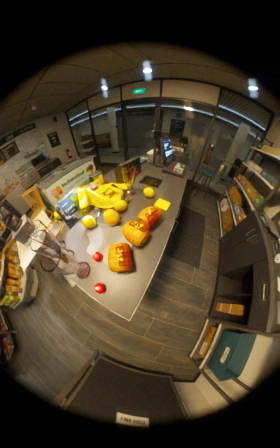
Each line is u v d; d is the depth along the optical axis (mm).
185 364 471
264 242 467
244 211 1209
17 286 570
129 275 339
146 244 406
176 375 374
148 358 579
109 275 336
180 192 615
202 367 277
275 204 499
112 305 278
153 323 851
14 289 477
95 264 356
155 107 1022
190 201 1958
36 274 1017
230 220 1262
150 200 554
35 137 1054
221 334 460
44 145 1508
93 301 967
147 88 634
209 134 1080
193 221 1646
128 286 317
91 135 2018
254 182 929
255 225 629
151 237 424
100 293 283
